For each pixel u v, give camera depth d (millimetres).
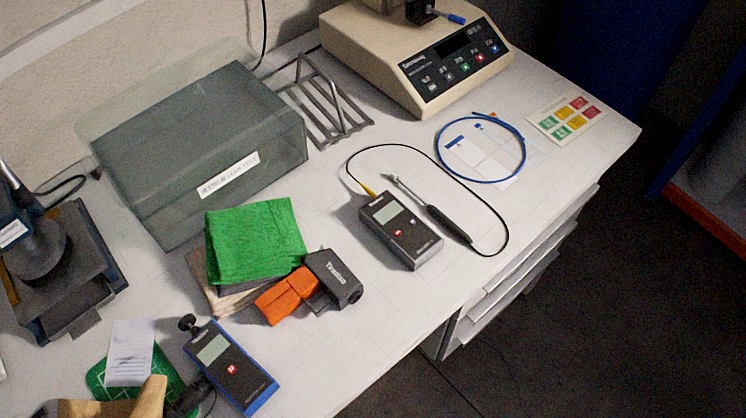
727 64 1710
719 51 1708
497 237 836
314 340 743
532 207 868
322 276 759
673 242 1727
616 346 1517
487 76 1037
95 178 933
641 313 1576
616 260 1694
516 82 1056
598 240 1743
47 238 718
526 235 836
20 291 715
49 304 707
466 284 788
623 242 1735
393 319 759
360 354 729
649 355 1492
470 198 883
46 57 784
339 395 695
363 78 1072
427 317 759
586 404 1418
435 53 982
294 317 765
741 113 1401
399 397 1459
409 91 949
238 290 766
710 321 1543
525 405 1429
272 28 1109
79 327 728
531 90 1041
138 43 901
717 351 1480
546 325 1570
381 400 1455
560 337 1545
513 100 1024
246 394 662
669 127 2060
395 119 998
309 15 1158
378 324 755
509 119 992
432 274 800
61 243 721
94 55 851
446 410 1432
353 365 720
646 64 1534
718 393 1400
